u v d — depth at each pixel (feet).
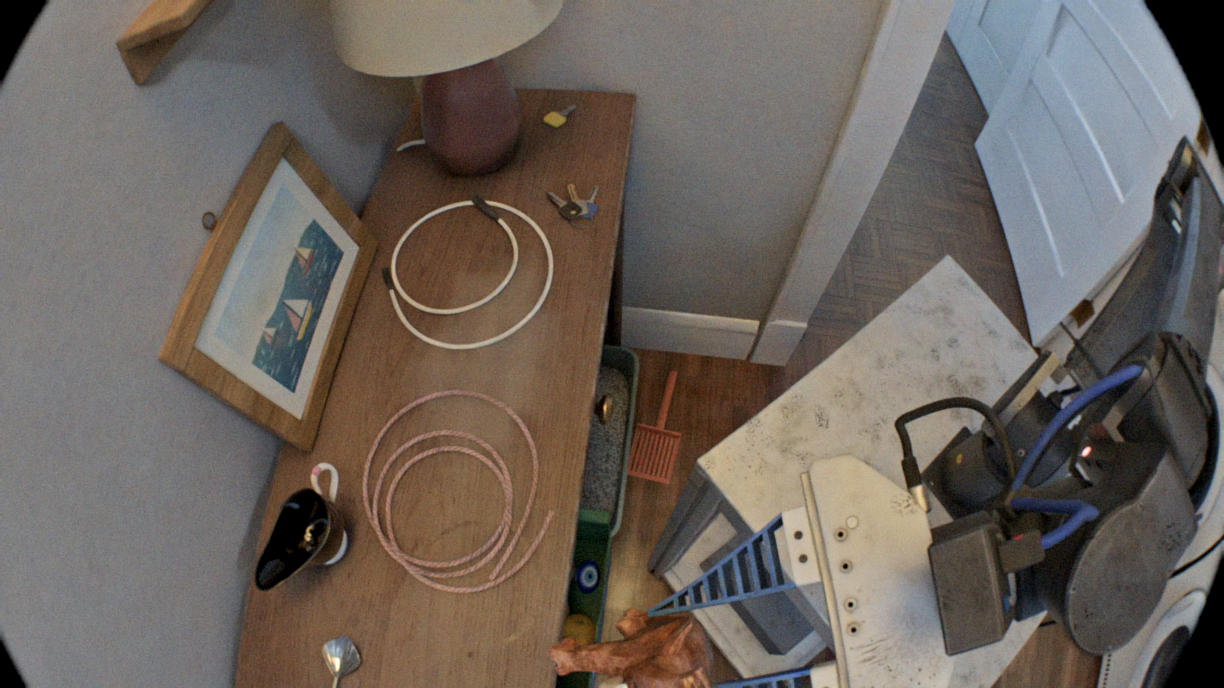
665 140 2.915
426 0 1.418
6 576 0.624
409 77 2.648
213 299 1.450
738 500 1.665
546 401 1.936
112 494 1.110
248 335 1.595
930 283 1.974
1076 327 4.151
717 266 3.834
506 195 2.319
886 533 0.793
